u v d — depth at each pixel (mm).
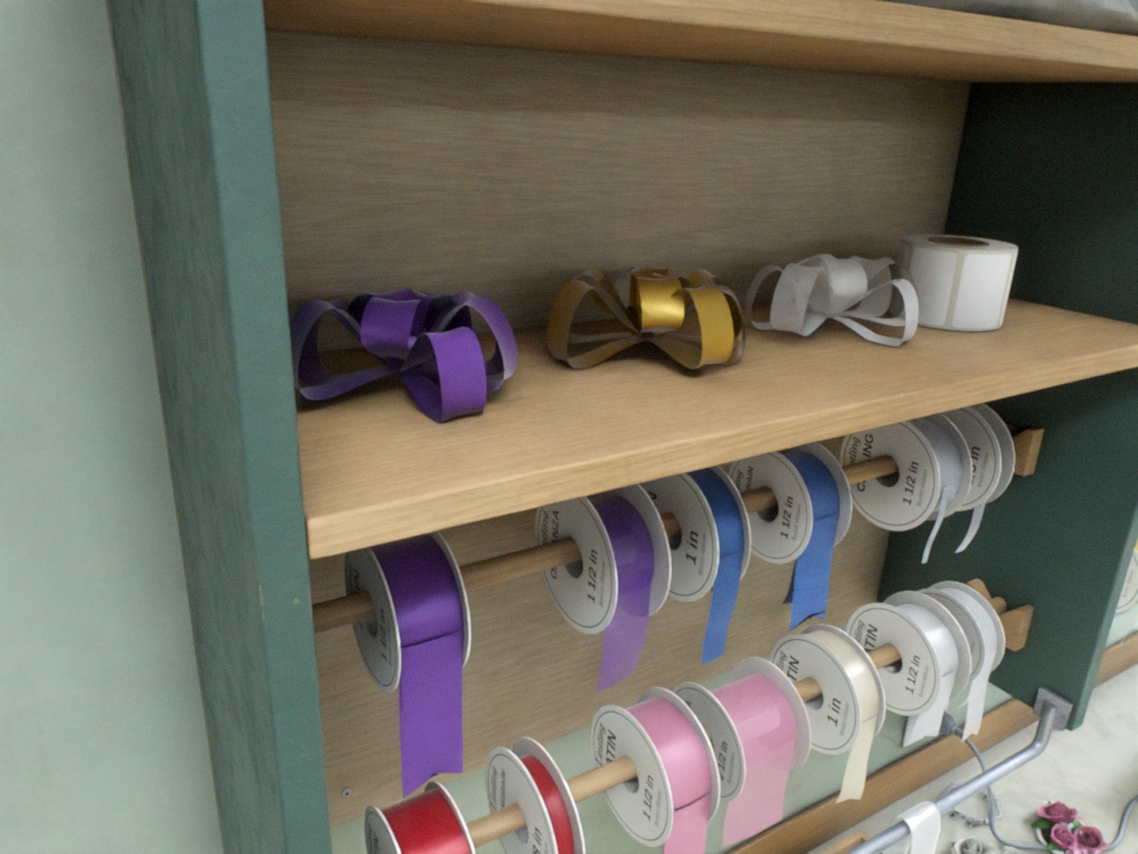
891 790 1151
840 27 387
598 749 650
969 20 430
